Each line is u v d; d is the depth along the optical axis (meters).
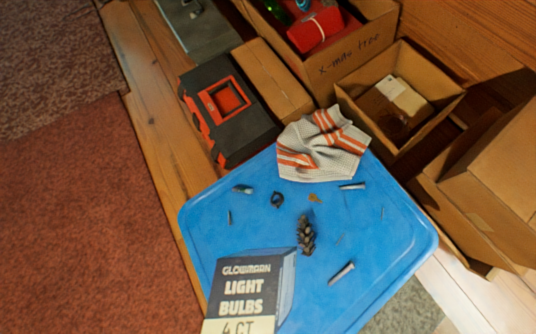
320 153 0.575
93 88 1.050
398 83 0.901
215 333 0.345
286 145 0.592
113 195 0.832
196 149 0.917
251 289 0.369
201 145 0.930
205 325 0.349
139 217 0.797
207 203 0.537
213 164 0.888
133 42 1.189
